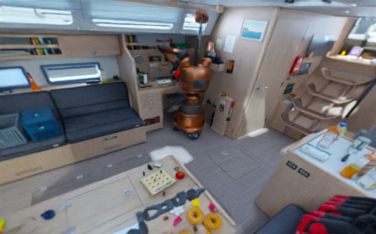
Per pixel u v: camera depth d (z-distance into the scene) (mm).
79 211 967
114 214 966
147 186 1113
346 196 963
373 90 2265
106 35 1960
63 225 900
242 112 2385
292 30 1919
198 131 2547
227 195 1856
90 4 1429
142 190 1110
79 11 1429
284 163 1349
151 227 921
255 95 2300
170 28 2023
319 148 1277
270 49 1906
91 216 948
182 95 2952
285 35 1904
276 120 3001
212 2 1713
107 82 2340
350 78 2509
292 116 2843
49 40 1788
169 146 2489
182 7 1680
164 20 1881
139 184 1147
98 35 1920
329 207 924
